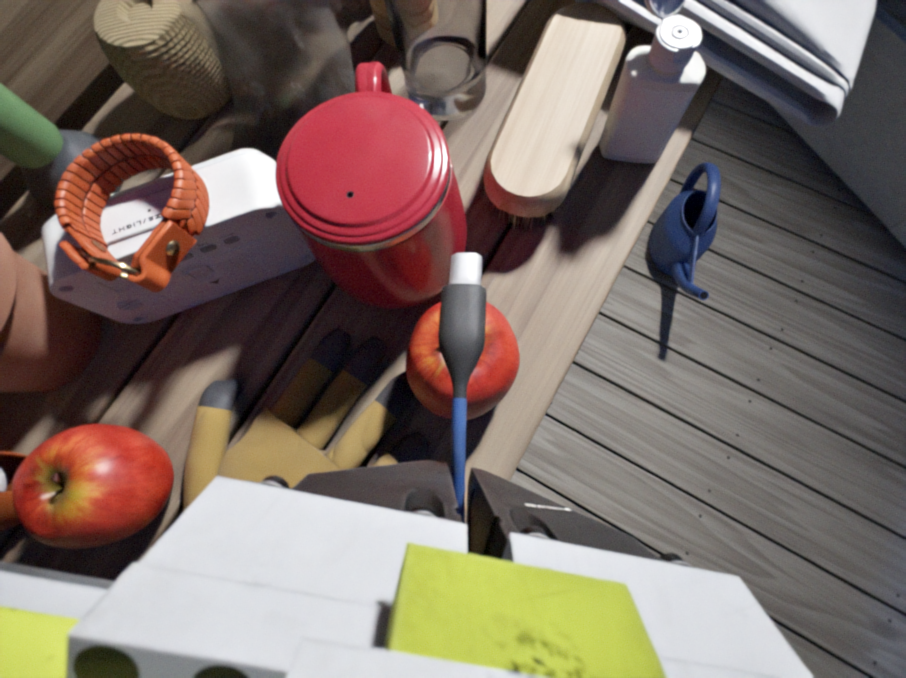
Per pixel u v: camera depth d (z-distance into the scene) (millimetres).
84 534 234
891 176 1111
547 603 53
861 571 1000
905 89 998
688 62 255
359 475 105
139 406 304
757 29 308
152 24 299
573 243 320
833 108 318
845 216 1217
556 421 1137
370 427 279
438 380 241
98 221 251
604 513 1053
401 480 108
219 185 258
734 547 1023
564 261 317
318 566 65
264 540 67
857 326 1140
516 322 307
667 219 1107
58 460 238
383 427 281
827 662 958
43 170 313
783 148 1279
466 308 140
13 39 320
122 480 241
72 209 234
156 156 249
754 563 1012
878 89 1043
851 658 958
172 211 226
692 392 1116
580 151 297
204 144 356
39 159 305
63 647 55
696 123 341
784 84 321
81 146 325
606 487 1068
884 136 1081
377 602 61
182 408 302
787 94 318
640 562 82
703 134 1302
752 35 313
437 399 245
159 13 301
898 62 985
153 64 307
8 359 255
